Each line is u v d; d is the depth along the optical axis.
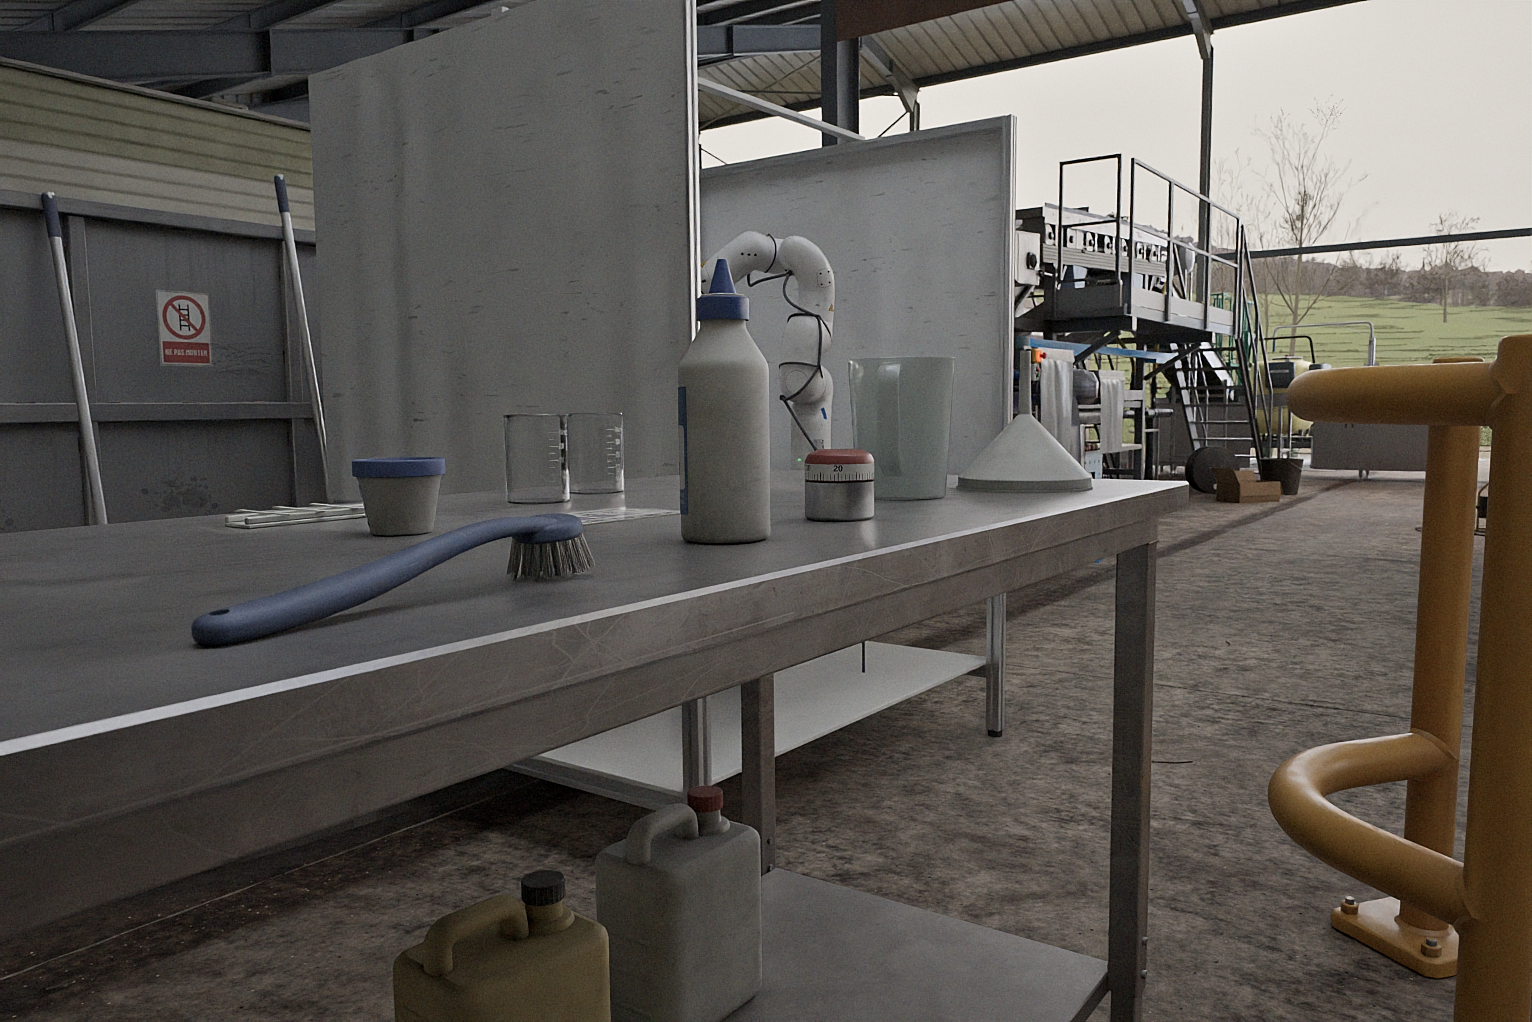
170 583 0.660
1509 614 1.324
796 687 3.047
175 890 2.339
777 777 3.011
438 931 1.056
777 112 3.135
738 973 1.374
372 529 0.898
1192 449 12.781
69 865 0.386
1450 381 1.386
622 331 2.190
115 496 3.044
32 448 2.873
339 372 2.768
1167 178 9.154
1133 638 1.405
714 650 0.677
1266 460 11.922
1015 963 1.497
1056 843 2.538
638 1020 1.309
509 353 2.393
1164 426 15.190
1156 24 20.922
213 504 3.266
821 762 3.133
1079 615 5.263
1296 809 1.673
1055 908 2.211
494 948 1.101
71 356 2.804
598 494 1.307
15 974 2.003
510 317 2.382
